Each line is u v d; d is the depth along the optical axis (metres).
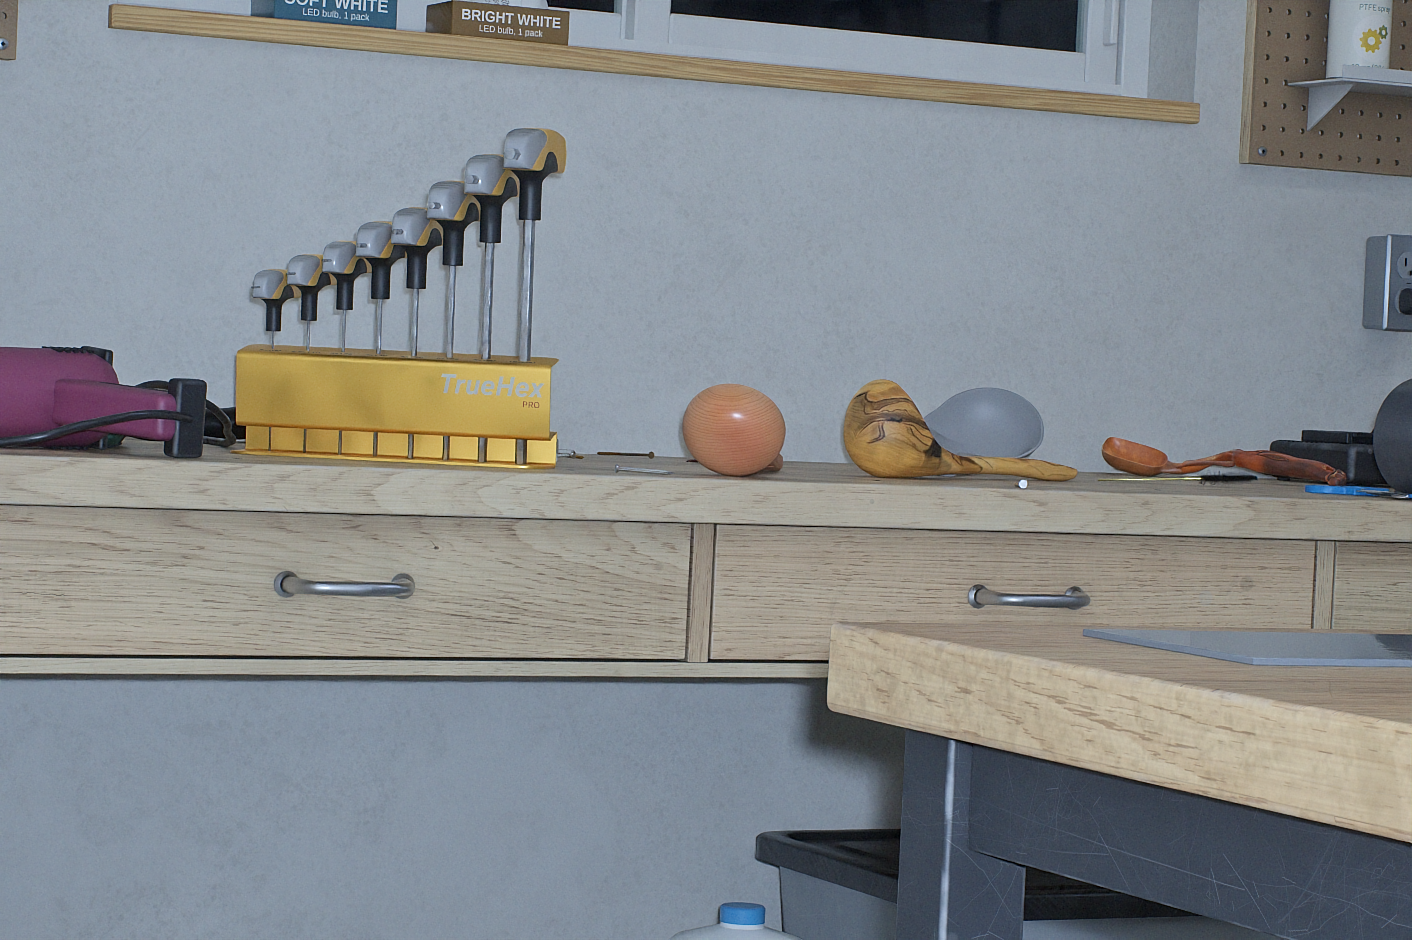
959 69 3.755
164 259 3.282
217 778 3.327
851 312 3.601
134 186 3.267
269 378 2.881
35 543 2.633
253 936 3.349
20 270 3.224
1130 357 3.751
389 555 2.757
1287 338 3.838
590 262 3.472
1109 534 3.047
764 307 3.558
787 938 3.053
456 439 2.893
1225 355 3.803
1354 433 3.652
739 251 3.543
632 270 3.492
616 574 2.843
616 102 3.477
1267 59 3.784
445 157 3.400
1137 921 3.142
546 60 3.426
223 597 2.699
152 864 3.302
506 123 3.426
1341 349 3.869
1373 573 3.170
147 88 3.268
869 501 2.862
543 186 3.446
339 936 3.387
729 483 2.806
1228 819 1.266
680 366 3.519
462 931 3.443
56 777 3.259
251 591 2.709
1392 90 3.794
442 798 3.427
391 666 2.761
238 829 3.338
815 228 3.579
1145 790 1.315
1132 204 3.744
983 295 3.669
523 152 2.789
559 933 3.488
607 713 3.501
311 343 3.349
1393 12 3.850
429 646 2.775
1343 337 3.870
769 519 2.823
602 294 3.479
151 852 3.301
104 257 3.257
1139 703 1.257
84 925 3.276
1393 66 3.853
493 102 3.420
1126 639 1.424
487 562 2.793
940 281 3.645
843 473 3.157
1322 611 3.147
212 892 3.329
